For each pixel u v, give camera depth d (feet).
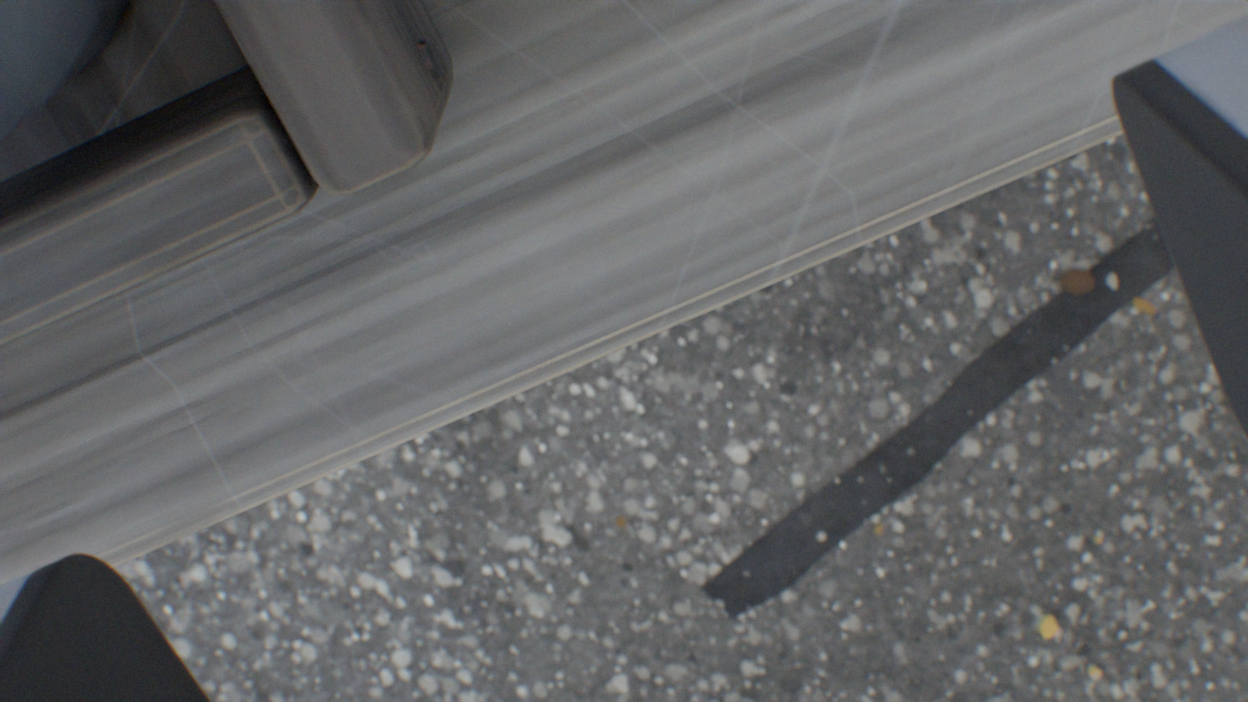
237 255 0.431
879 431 3.364
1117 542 3.466
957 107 0.419
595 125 0.420
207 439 0.450
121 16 0.387
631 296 0.437
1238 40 0.236
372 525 3.427
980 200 3.187
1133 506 3.435
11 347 0.439
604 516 3.427
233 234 0.355
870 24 0.411
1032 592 3.507
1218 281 0.238
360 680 3.565
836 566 3.478
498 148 0.421
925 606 3.516
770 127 0.420
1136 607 3.524
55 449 0.451
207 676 3.556
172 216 0.351
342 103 0.342
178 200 0.350
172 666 0.292
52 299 0.358
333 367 0.443
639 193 0.426
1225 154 0.207
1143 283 3.250
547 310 0.438
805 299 3.257
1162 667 3.580
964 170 0.425
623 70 0.414
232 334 0.439
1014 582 3.498
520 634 3.528
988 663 3.571
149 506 0.457
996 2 0.409
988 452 3.385
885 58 0.414
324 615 3.504
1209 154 0.209
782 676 3.575
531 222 0.429
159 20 0.388
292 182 0.351
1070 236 3.217
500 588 3.486
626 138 0.421
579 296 0.436
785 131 0.421
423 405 0.447
